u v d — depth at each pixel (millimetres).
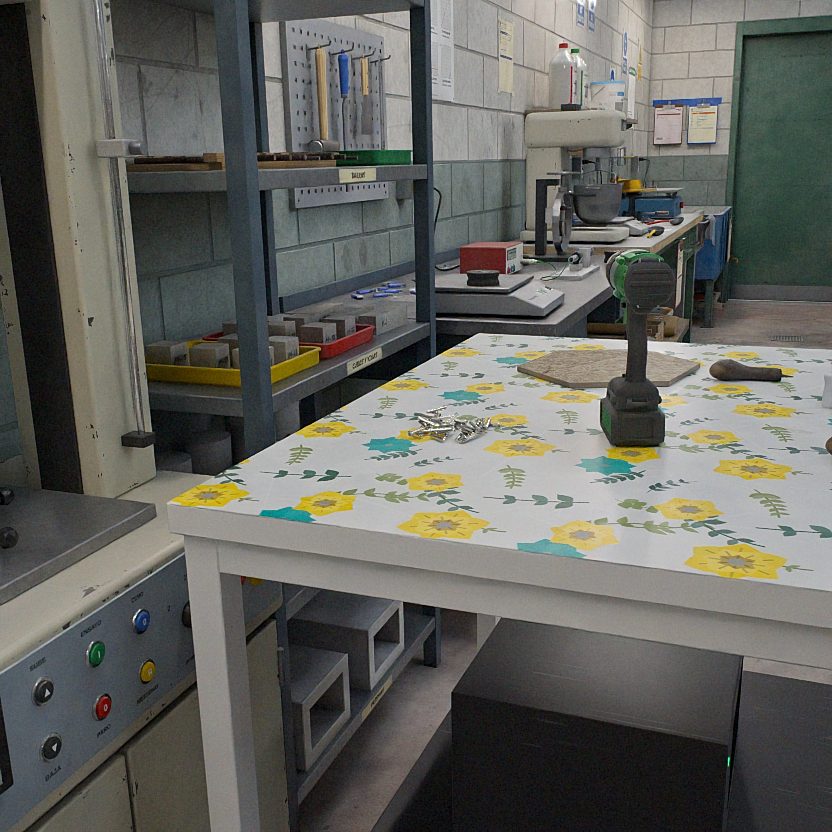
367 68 2606
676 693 1345
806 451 1104
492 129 3900
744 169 7823
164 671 1158
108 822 1088
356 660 1987
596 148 3898
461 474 1051
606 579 821
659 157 7914
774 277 7948
